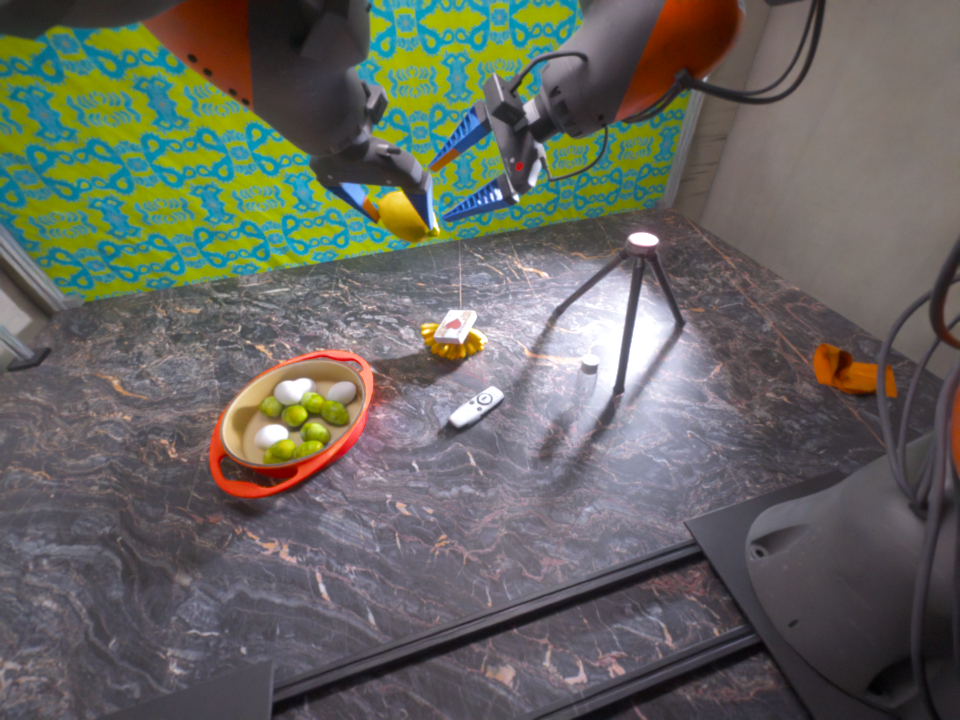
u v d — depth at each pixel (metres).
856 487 0.427
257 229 1.116
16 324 1.043
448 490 0.663
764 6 1.210
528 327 0.967
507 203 0.552
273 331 0.987
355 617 0.533
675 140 1.298
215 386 0.855
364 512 0.640
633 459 0.694
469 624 0.509
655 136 1.270
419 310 1.031
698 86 0.425
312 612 0.539
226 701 0.454
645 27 0.400
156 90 0.875
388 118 1.032
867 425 0.730
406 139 1.075
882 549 0.383
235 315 1.041
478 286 1.104
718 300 1.021
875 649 0.409
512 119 0.486
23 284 1.078
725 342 0.905
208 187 1.019
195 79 0.881
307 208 1.117
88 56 0.814
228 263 1.153
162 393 0.845
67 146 0.893
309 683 0.468
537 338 0.936
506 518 0.625
